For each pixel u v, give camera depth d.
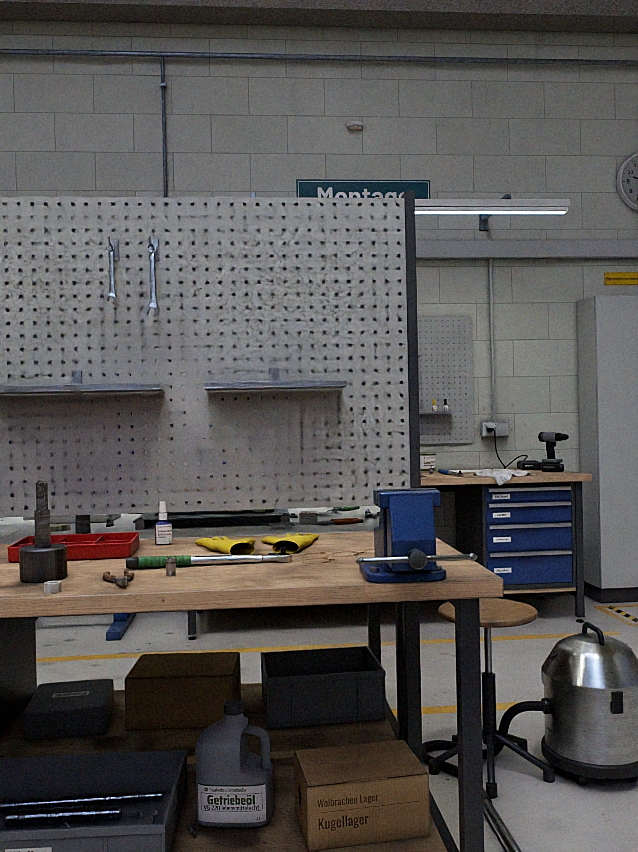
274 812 1.990
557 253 5.197
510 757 2.761
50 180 4.971
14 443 2.218
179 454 2.258
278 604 1.561
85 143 4.988
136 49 5.012
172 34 5.031
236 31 5.066
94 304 2.235
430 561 1.497
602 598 5.021
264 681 2.703
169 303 2.253
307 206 2.285
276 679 2.529
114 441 2.242
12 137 4.949
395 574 1.580
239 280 2.270
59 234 2.225
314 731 2.509
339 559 1.865
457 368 5.185
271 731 2.517
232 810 1.912
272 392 2.280
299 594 1.565
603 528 4.987
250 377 2.274
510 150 5.227
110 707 2.679
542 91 5.243
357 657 2.862
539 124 5.243
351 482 2.302
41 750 2.407
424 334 5.164
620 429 4.993
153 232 2.248
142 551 2.050
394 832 1.840
